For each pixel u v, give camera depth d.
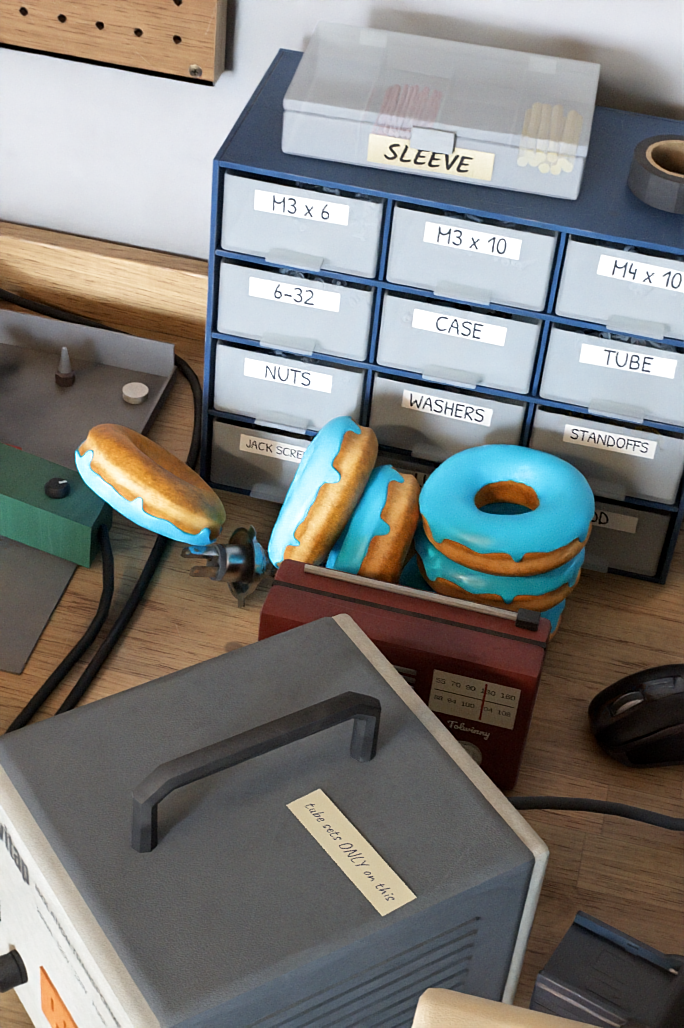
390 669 0.856
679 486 1.101
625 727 0.996
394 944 0.752
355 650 0.863
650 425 1.052
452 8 1.111
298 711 0.774
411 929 0.752
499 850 0.776
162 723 0.816
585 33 1.101
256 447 1.129
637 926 0.921
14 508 1.085
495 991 0.831
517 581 1.012
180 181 1.233
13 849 0.775
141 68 1.155
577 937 0.881
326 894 0.751
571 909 0.926
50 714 0.999
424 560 1.032
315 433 1.113
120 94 1.202
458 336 1.043
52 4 1.142
